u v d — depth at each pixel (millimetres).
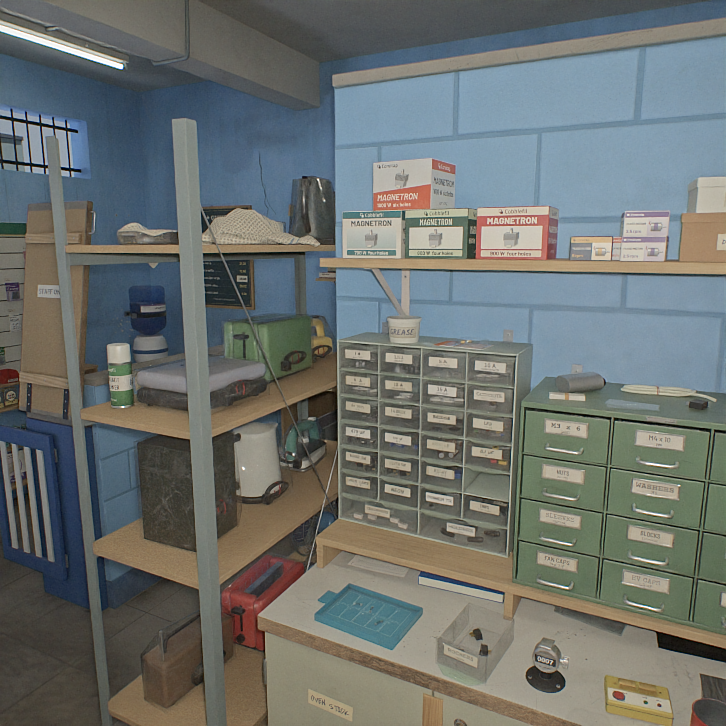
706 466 1077
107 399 2664
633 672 1121
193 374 1196
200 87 4377
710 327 1251
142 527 1553
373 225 1352
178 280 4786
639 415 1097
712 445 1096
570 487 1175
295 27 3282
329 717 1263
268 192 4260
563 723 1011
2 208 3792
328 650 1221
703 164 1207
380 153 1522
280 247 1413
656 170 1247
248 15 3109
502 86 1359
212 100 4348
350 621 1270
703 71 1182
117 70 4075
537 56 1303
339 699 1241
